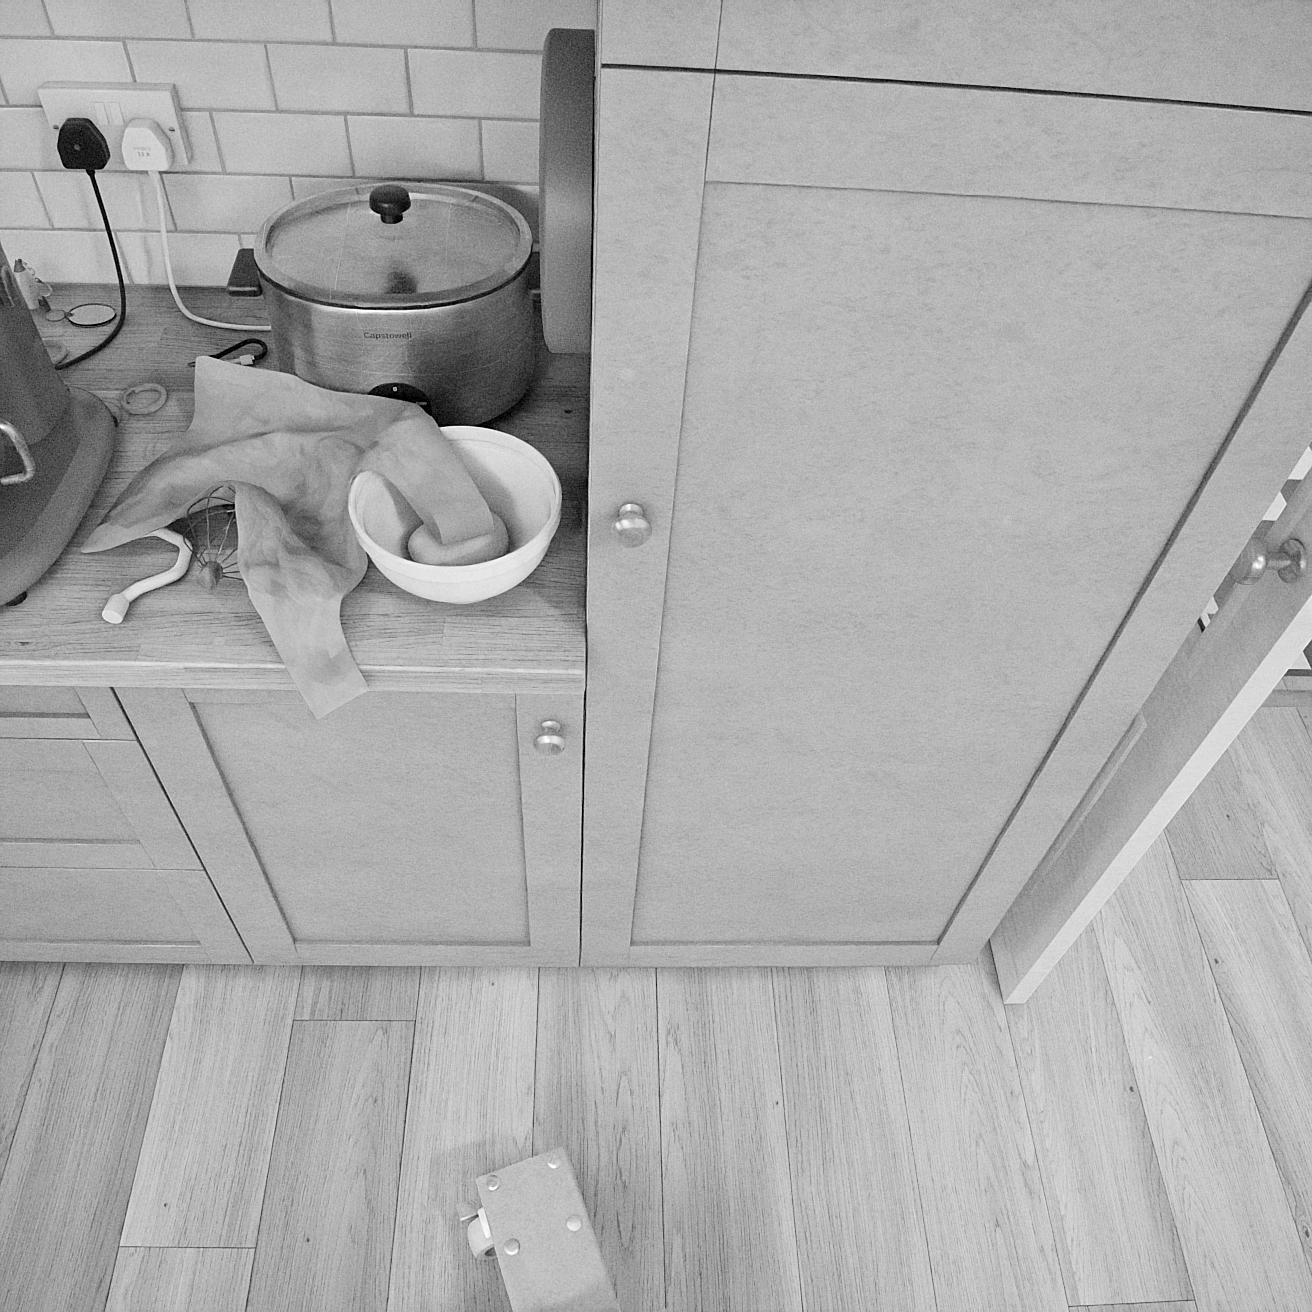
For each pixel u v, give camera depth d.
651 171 0.727
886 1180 1.655
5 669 1.040
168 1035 1.722
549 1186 1.482
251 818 1.345
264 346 1.334
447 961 1.653
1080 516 0.992
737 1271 1.565
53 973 1.771
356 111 1.255
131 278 1.409
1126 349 0.854
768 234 0.773
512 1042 1.753
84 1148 1.609
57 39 1.180
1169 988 1.875
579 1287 1.407
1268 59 0.677
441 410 1.221
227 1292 1.505
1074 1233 1.620
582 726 1.203
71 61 1.197
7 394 1.122
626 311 0.809
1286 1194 1.670
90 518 1.153
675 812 1.360
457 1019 1.770
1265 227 0.775
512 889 1.500
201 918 1.529
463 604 1.110
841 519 0.988
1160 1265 1.598
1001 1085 1.755
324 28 1.183
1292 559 1.082
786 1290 1.553
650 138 0.710
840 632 1.107
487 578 1.019
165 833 1.352
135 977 1.777
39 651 1.041
